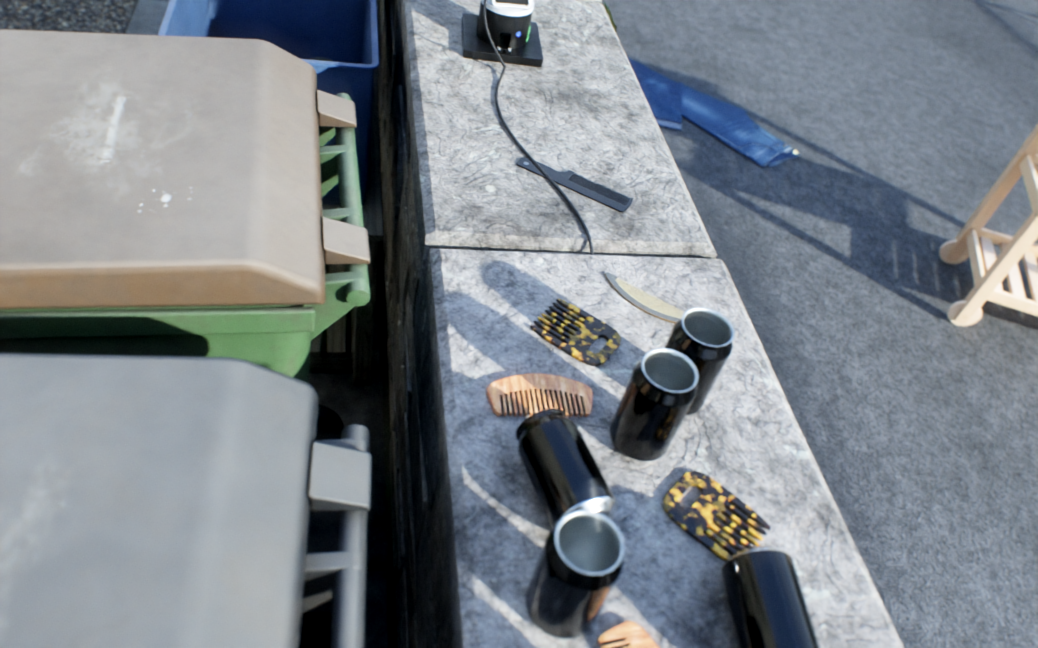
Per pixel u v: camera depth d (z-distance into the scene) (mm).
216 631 582
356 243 964
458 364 912
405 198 1679
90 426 676
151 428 682
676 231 1152
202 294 854
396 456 1748
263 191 927
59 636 556
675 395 778
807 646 666
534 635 707
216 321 889
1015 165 2572
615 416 850
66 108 979
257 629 603
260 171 949
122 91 1020
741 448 891
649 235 1136
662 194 1212
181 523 626
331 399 2028
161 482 648
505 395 884
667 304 1035
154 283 832
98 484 640
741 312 1051
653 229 1147
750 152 3177
